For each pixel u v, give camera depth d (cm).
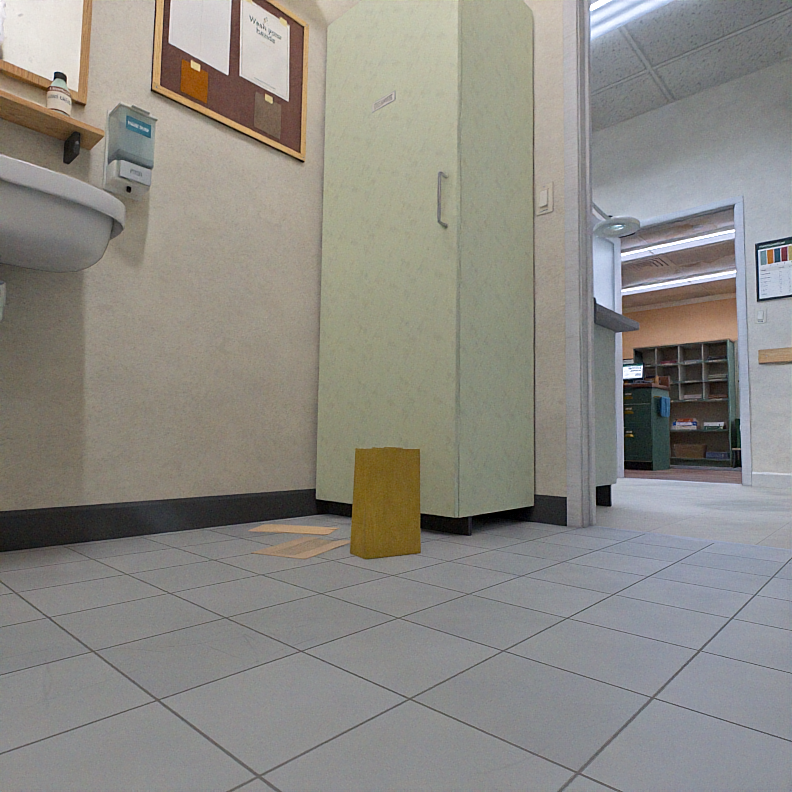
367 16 205.7
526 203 203.6
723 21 352.4
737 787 47.4
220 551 141.1
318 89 220.4
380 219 194.1
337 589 107.3
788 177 381.1
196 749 51.9
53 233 116.1
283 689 64.5
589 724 57.5
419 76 185.5
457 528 171.9
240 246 191.4
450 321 170.0
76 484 150.7
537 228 207.4
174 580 112.3
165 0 173.7
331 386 206.4
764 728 57.2
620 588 111.1
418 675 68.9
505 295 190.2
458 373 168.5
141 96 167.9
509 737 54.8
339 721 57.4
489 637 82.5
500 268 188.5
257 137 196.5
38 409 144.7
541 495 198.7
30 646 76.4
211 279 182.8
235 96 191.1
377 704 61.2
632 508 245.1
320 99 221.0
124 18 165.0
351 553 140.3
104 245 127.8
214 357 182.5
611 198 465.5
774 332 381.0
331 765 49.7
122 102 153.5
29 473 142.7
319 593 104.4
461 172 173.4
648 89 421.4
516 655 75.7
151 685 65.0
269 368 198.3
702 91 422.1
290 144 207.9
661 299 1039.8
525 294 200.5
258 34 199.0
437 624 87.9
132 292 163.7
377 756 51.2
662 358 765.4
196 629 84.1
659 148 441.2
